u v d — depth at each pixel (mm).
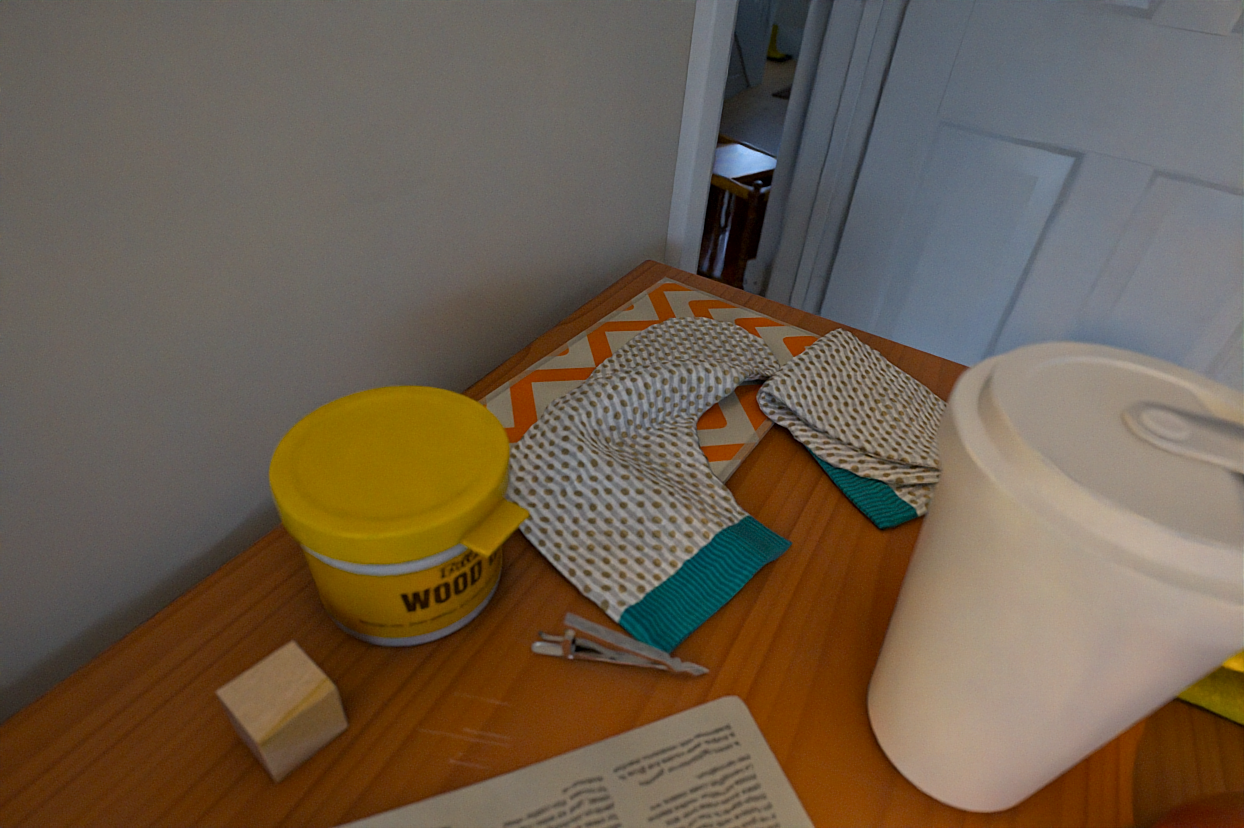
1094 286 1228
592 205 486
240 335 277
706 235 2326
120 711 232
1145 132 1079
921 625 209
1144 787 251
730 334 451
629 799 227
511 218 408
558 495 321
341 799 218
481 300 412
